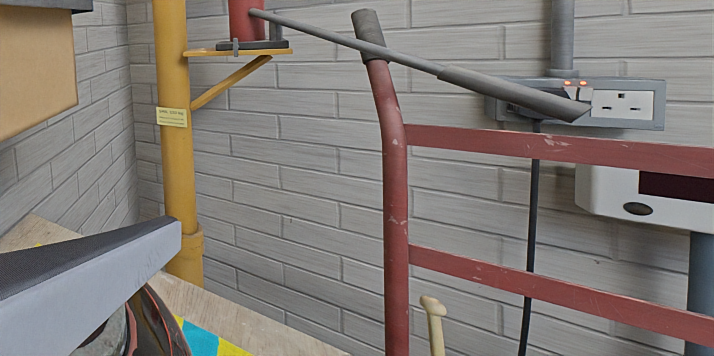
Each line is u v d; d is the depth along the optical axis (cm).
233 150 85.6
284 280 80.8
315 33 52.4
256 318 31.9
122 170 94.6
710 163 30.2
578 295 35.7
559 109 32.2
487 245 58.5
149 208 104.4
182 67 74.3
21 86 27.5
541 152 36.4
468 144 39.8
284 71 76.2
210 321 32.0
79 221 70.9
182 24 73.7
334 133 71.3
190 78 91.2
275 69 77.4
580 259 52.2
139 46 100.8
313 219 75.5
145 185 104.5
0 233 49.1
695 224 42.1
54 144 63.2
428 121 61.7
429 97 61.3
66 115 67.6
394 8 63.2
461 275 41.3
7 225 50.6
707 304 42.6
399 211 43.5
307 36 72.7
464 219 60.0
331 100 71.0
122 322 24.0
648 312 33.1
